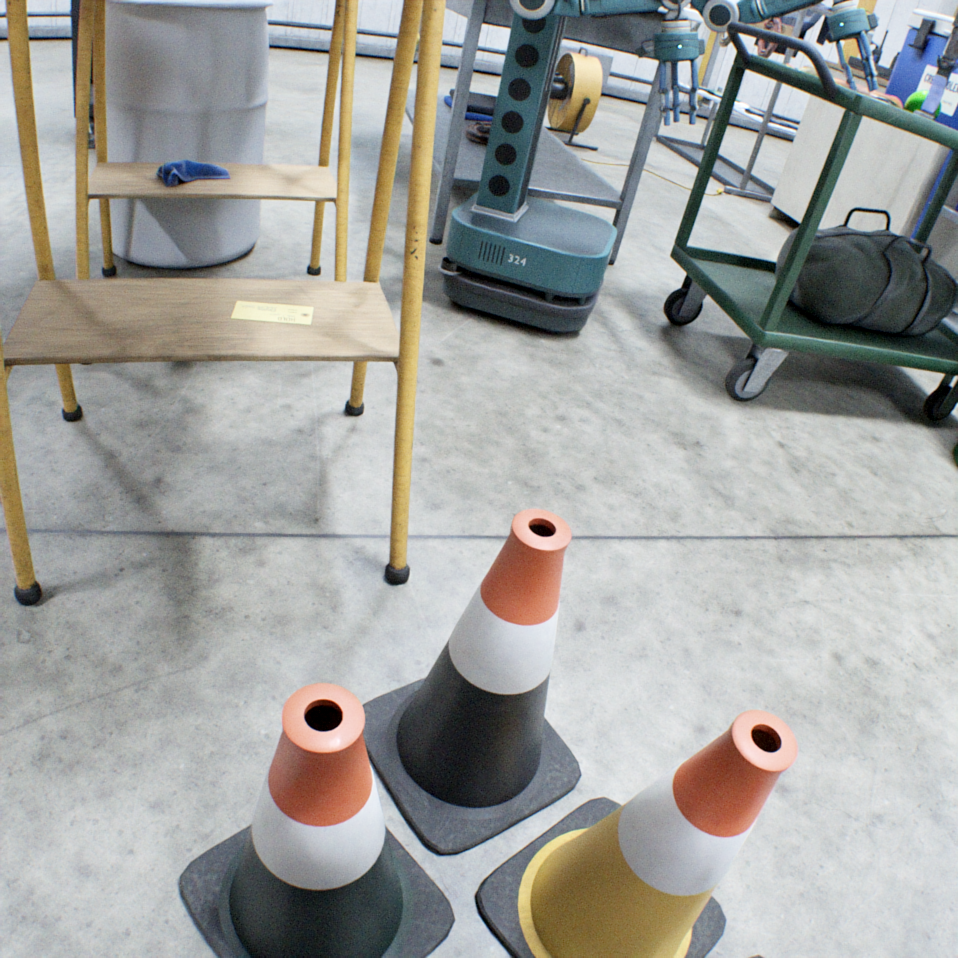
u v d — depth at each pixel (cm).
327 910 59.1
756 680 114.4
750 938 80.0
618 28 199.8
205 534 117.0
